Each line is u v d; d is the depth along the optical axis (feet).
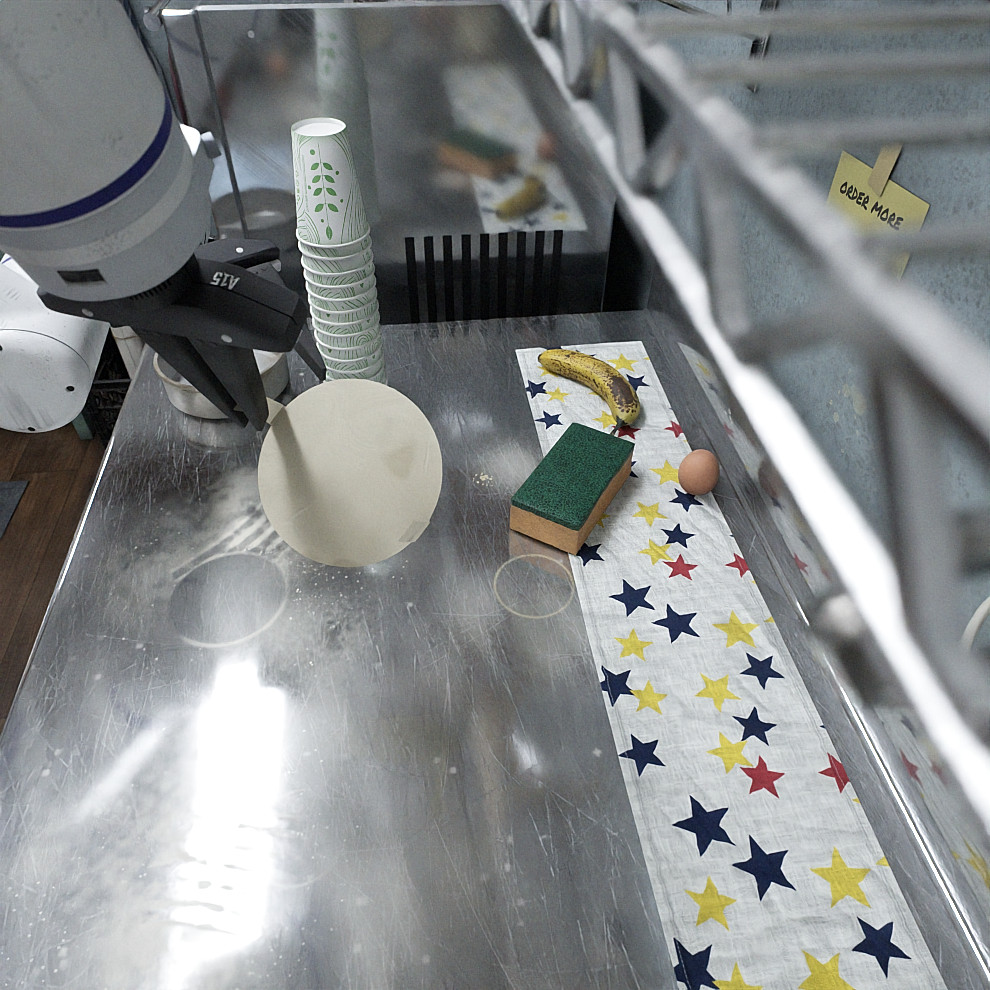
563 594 2.456
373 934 1.743
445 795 1.978
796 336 0.261
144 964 1.694
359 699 2.176
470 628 2.357
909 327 0.201
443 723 2.125
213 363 1.484
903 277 0.213
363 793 1.979
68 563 2.532
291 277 3.709
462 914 1.775
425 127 3.300
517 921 1.765
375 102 3.205
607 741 2.090
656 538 2.631
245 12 2.923
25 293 1.981
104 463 2.890
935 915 1.782
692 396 3.201
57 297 1.347
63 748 2.061
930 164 1.879
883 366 0.215
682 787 1.995
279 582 2.481
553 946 1.729
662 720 2.134
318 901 1.792
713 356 0.329
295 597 2.437
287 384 3.260
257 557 2.557
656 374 3.337
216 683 2.209
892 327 0.205
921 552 0.209
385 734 2.099
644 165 0.406
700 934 1.746
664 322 3.482
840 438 2.377
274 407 1.870
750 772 2.027
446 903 1.792
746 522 2.695
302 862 1.855
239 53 3.016
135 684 2.205
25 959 1.701
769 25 0.389
